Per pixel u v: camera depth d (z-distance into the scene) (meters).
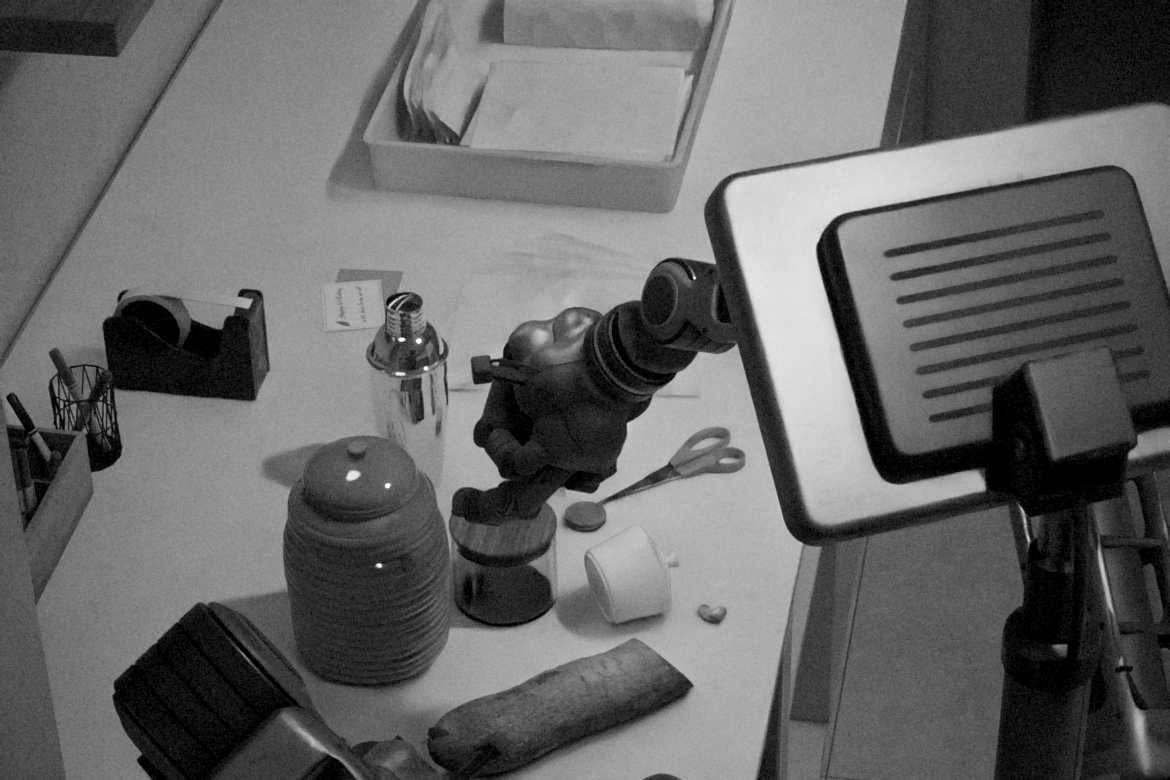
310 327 3.490
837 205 1.648
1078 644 1.626
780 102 3.914
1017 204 1.647
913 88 4.812
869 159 1.660
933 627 4.437
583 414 2.626
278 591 3.079
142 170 3.802
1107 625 2.079
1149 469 1.659
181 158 3.825
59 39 2.738
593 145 3.698
